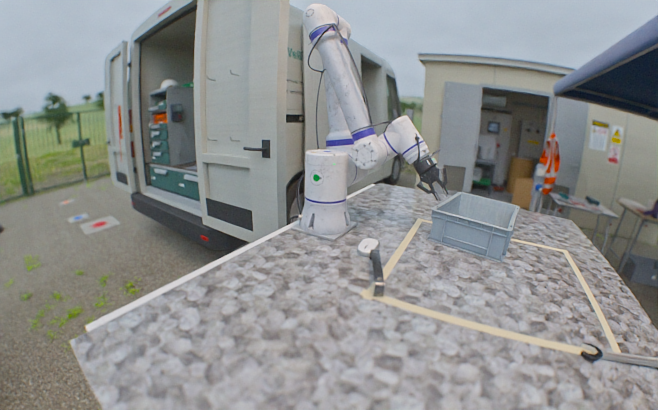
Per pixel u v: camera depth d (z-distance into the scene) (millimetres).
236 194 1721
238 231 1736
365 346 491
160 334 469
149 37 2185
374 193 1585
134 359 393
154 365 392
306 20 853
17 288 1480
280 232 1012
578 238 990
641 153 2645
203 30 1477
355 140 928
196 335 484
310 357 461
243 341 486
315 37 858
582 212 3490
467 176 4425
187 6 1709
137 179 2809
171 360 412
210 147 1748
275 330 525
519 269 756
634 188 2843
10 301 1307
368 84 4276
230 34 1406
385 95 4281
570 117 3180
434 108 4461
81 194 4448
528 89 3516
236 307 584
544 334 472
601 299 552
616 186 3041
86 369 337
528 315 543
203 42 1509
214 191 1845
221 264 761
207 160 1725
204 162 1779
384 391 389
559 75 3156
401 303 621
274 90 1295
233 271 730
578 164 3261
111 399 300
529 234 1038
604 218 3270
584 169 3324
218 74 1539
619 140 2843
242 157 1536
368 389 394
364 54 3417
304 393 384
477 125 4154
